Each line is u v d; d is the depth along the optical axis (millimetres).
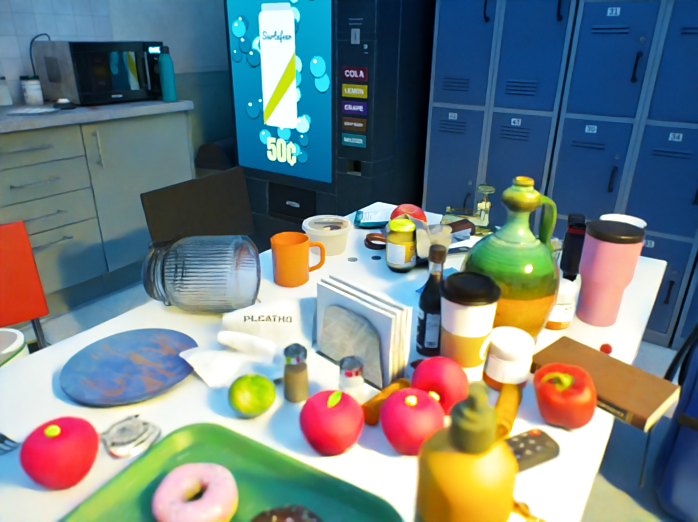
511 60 2206
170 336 862
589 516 898
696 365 805
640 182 2072
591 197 2197
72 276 2382
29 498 576
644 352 2192
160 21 3069
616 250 861
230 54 2645
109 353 828
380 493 587
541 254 790
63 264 2334
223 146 3177
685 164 1965
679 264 2086
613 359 798
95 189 2374
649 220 2097
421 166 2778
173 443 637
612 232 864
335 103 2371
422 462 417
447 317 713
